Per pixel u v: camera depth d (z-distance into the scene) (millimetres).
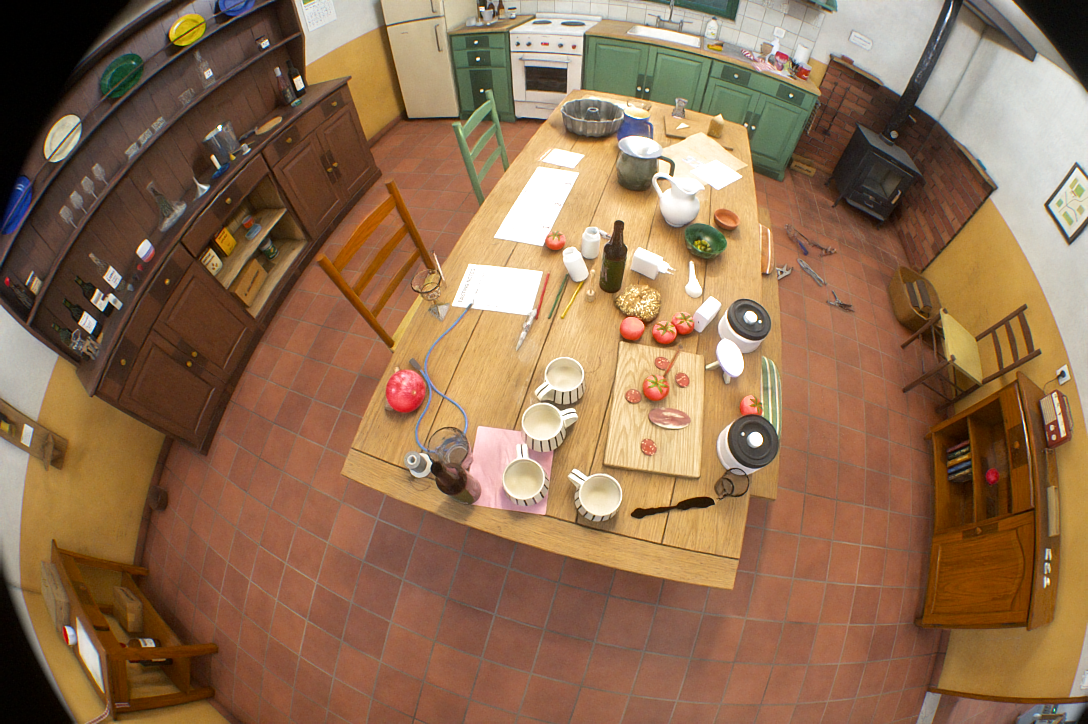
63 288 485
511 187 1141
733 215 1086
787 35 1671
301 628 1187
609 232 1060
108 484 926
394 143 2562
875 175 2193
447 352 883
